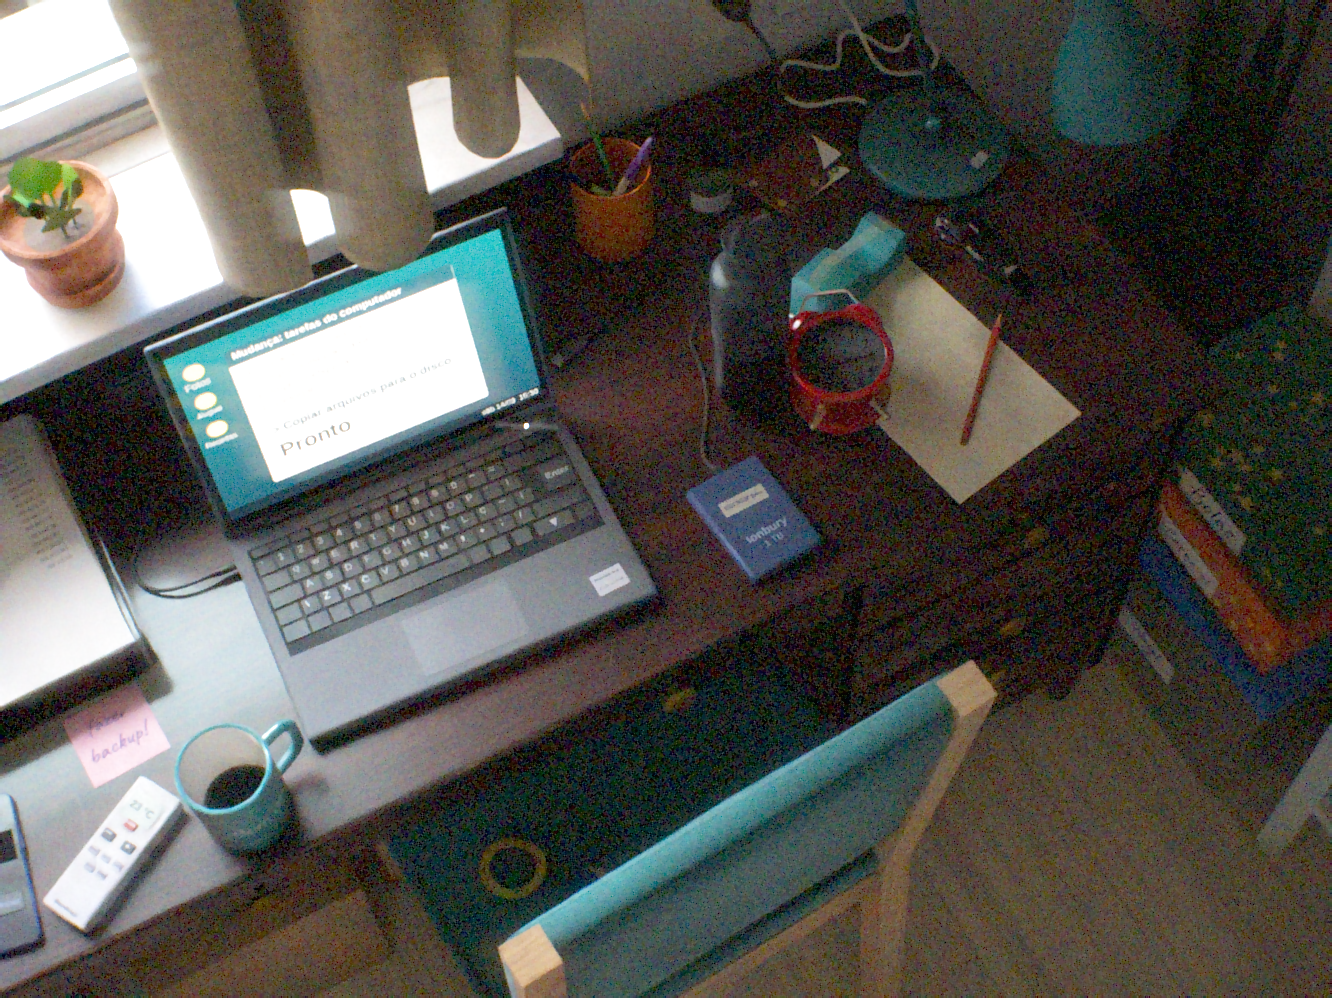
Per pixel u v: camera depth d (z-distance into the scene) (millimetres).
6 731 1616
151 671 1642
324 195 1544
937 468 1717
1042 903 2258
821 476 1721
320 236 1645
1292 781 2325
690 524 1700
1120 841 2296
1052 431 1734
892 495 1707
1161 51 1617
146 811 1547
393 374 1654
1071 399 1755
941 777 1567
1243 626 2070
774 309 1617
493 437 1738
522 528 1682
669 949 1542
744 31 1983
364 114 1347
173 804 1552
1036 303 1818
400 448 1707
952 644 2022
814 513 1700
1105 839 2298
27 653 1627
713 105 1979
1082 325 1802
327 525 1693
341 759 1589
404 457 1716
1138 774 2343
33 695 1608
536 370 1718
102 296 1614
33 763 1598
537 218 1905
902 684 2018
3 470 1735
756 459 1718
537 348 1703
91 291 1595
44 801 1578
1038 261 1846
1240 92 2259
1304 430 2014
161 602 1680
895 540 1681
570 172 1767
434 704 1614
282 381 1610
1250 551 2001
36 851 1552
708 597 1659
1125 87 1611
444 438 1722
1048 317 1808
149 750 1600
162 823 1543
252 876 1538
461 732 1598
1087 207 2632
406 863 1826
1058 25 2252
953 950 2232
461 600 1646
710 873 1366
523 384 1721
